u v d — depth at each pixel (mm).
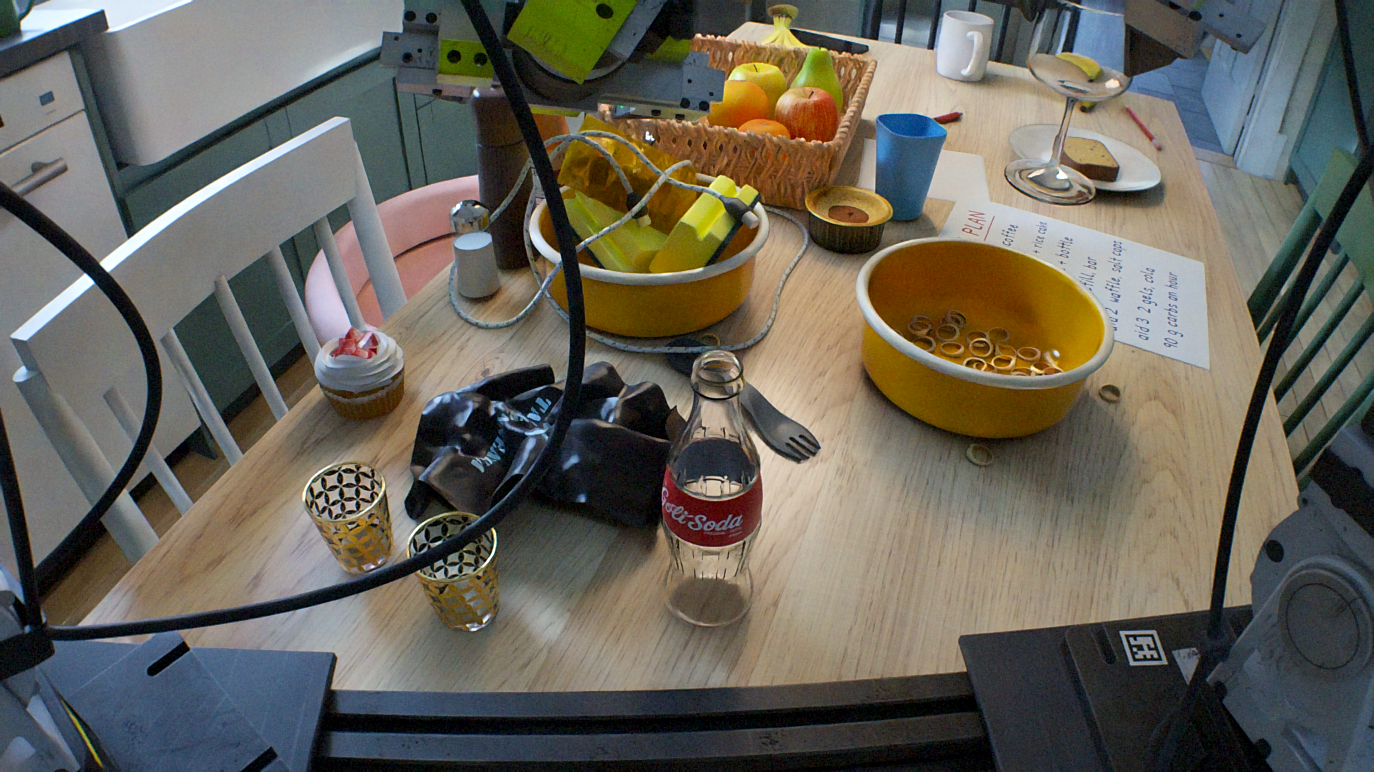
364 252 815
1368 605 235
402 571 284
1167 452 606
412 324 703
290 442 587
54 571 1337
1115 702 381
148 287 571
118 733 345
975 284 719
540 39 319
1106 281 794
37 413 492
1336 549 253
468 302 730
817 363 676
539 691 445
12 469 212
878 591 504
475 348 679
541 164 270
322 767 370
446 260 1525
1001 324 721
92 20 1051
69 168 1116
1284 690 274
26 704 245
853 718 402
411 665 453
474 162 2257
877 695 404
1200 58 4338
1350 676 241
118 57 1109
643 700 400
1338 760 250
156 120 1209
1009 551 530
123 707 356
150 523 1477
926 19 3017
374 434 597
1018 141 1027
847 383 658
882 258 670
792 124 953
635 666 460
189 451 1626
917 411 608
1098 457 600
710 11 3111
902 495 567
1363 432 238
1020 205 916
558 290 690
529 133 267
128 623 256
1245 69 3005
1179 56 405
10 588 235
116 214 1227
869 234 798
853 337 705
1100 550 531
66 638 247
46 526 1217
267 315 1655
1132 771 352
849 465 588
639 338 695
